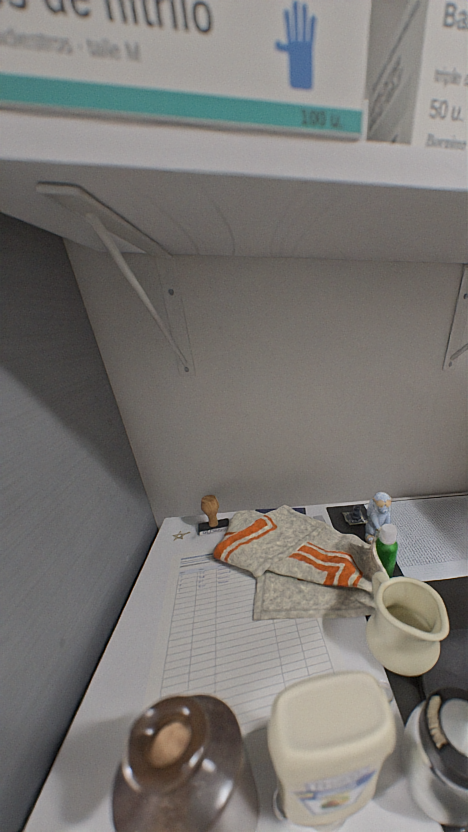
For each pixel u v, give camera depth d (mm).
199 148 162
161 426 502
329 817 197
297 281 430
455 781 187
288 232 286
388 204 213
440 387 546
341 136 167
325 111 161
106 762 256
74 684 318
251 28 143
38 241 315
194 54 144
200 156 163
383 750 159
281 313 447
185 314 428
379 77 229
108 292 402
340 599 400
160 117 153
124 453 468
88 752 262
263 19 142
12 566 254
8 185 184
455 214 233
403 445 595
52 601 296
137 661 331
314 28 146
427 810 215
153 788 133
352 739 153
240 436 532
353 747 151
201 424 511
